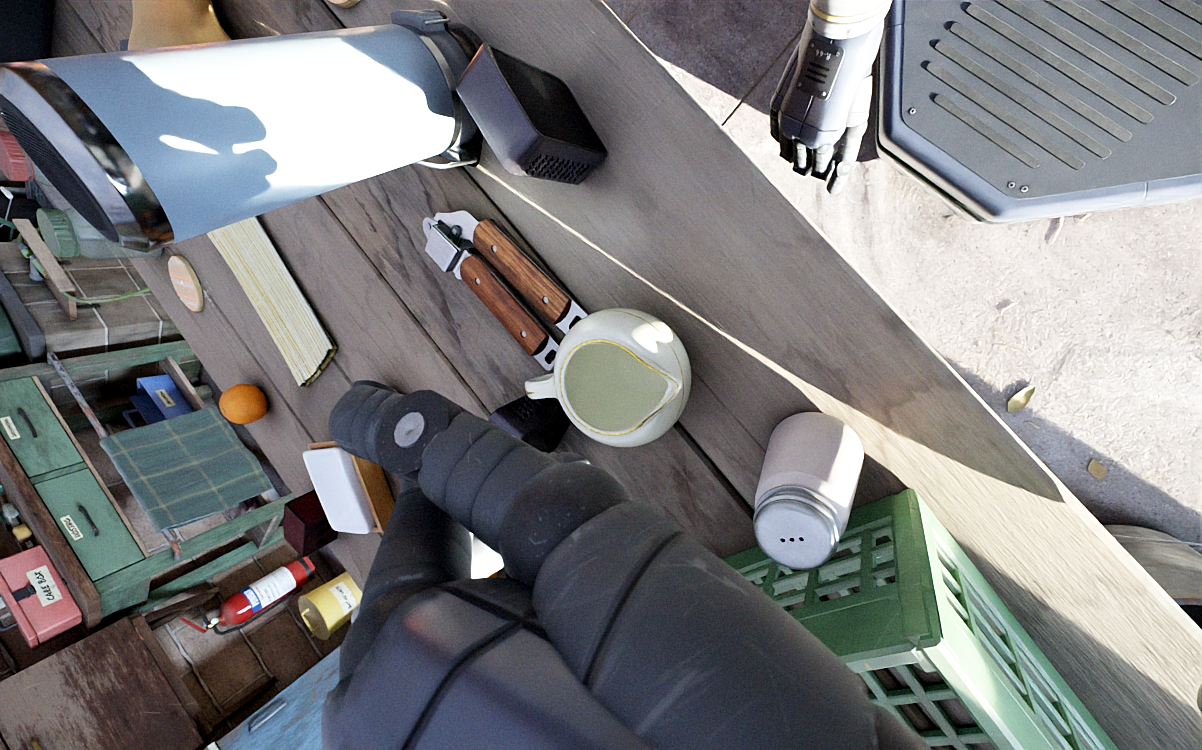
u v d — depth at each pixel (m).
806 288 0.281
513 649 0.053
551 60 0.321
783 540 0.238
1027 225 0.787
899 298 0.908
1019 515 0.260
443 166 0.341
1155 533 0.798
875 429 0.285
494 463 0.074
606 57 0.302
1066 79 0.554
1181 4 0.497
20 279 2.032
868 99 0.403
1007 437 0.254
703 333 0.322
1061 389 0.826
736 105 0.954
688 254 0.312
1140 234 0.726
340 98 0.253
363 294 0.500
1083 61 0.544
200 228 0.232
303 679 1.967
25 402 1.844
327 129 0.251
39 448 1.790
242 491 2.048
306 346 0.575
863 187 0.886
